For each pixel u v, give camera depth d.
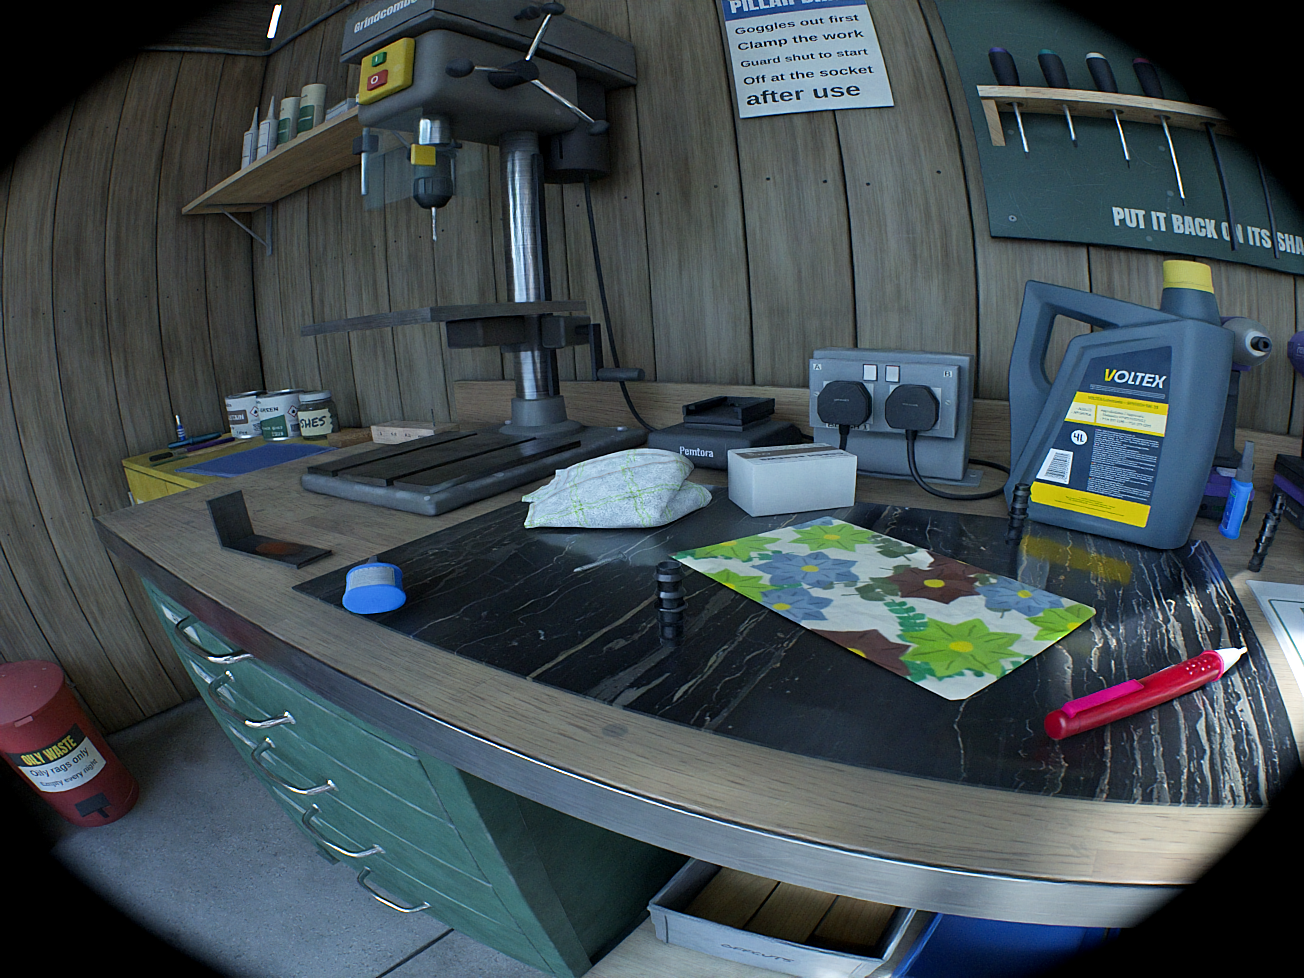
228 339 1.454
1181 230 0.493
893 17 0.550
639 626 0.374
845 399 0.609
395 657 0.345
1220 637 0.273
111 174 0.996
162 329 1.284
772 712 0.280
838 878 0.191
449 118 0.606
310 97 0.960
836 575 0.428
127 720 1.263
